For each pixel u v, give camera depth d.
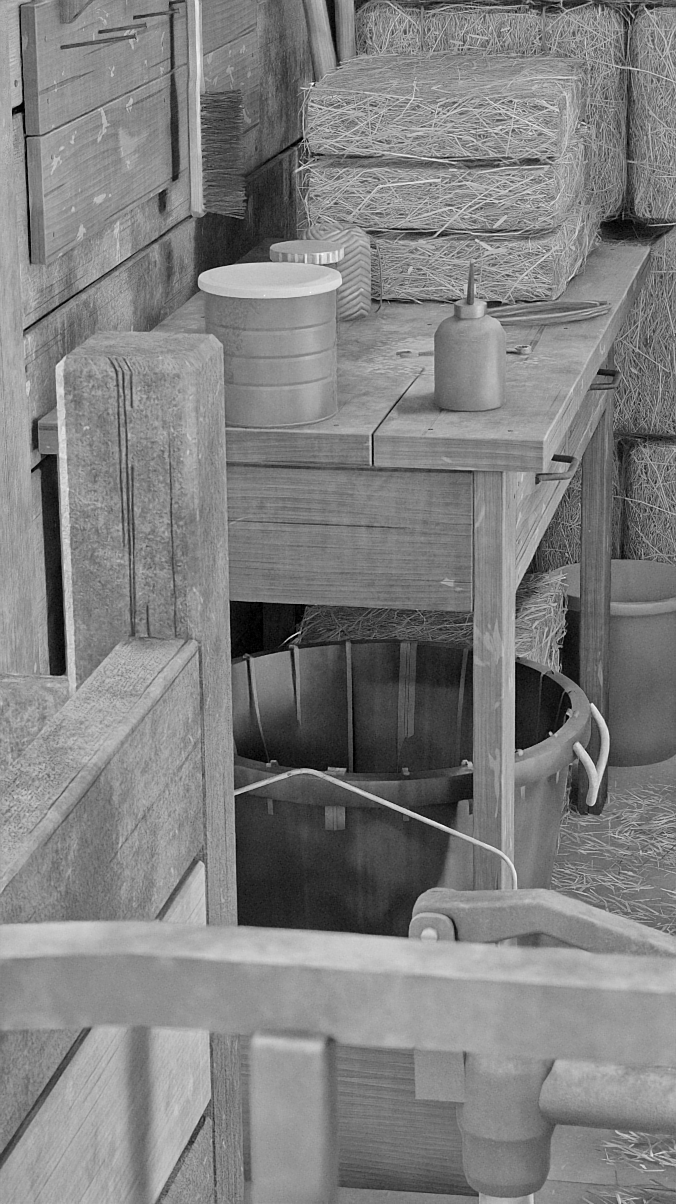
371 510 3.443
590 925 1.726
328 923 3.695
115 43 3.660
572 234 4.180
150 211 3.943
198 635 1.891
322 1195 0.590
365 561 3.463
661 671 4.782
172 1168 1.883
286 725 4.080
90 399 1.852
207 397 1.877
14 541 3.389
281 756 4.082
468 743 4.077
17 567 3.405
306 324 3.389
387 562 3.458
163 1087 1.850
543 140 3.980
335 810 3.612
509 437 3.355
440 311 4.030
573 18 4.778
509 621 3.488
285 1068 0.583
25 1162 1.564
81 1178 1.673
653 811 4.645
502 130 3.985
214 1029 0.591
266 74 4.584
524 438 3.351
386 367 3.705
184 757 1.863
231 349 3.399
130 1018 0.594
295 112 4.800
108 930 0.600
